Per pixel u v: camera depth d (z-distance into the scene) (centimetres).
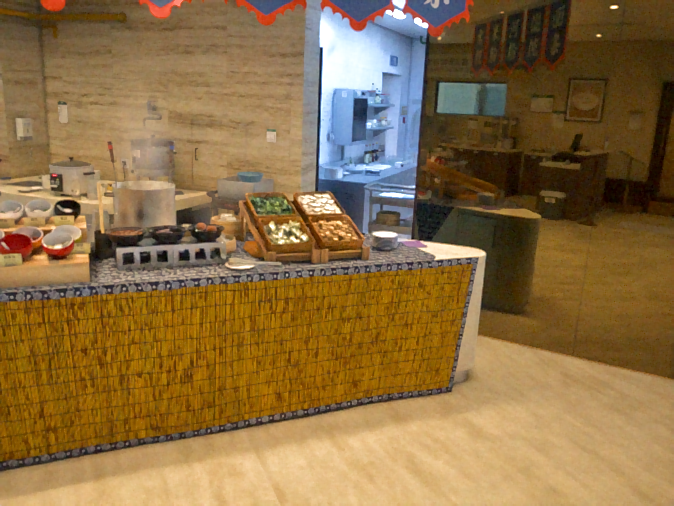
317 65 504.4
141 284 286.3
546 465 301.4
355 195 653.3
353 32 745.7
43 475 276.4
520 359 425.1
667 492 284.4
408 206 601.8
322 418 335.8
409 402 357.9
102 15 531.8
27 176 577.6
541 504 271.8
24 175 574.3
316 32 494.3
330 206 369.9
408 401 359.0
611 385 391.5
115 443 296.5
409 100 1008.1
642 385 393.5
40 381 277.3
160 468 285.3
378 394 353.6
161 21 519.8
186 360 302.4
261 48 491.1
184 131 535.0
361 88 797.6
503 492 279.0
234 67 503.6
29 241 281.6
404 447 311.4
